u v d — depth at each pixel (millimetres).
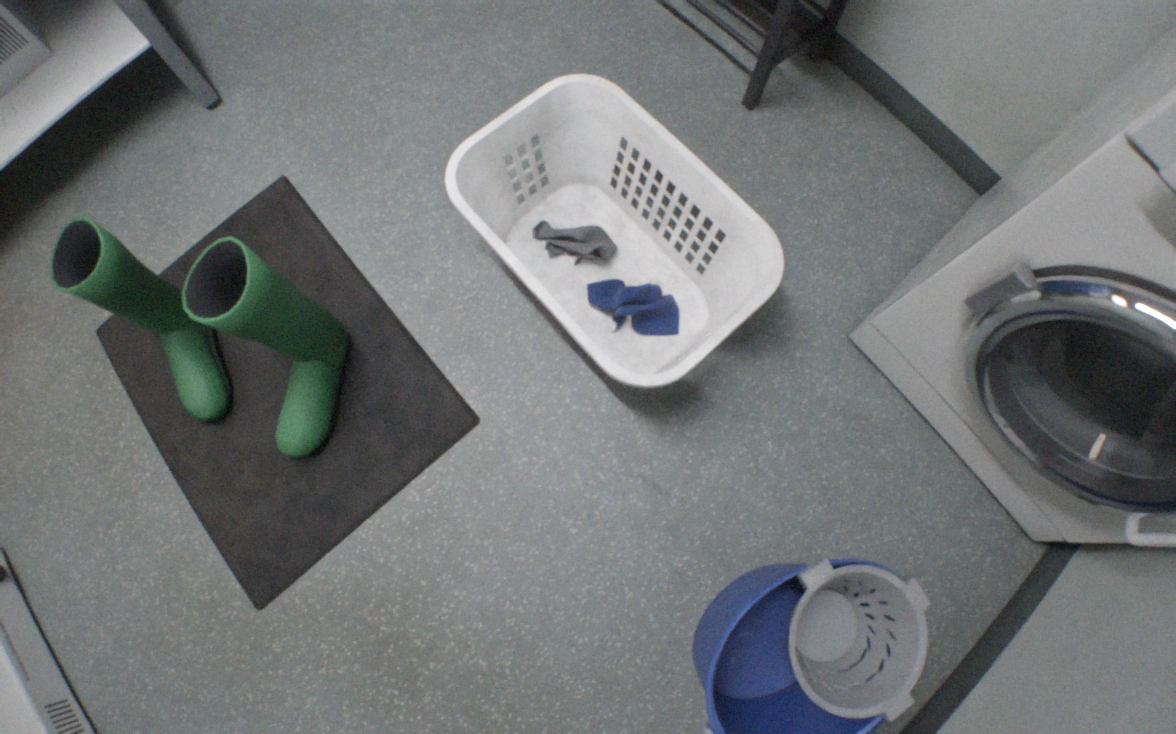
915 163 1301
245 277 913
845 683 818
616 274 1221
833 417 1145
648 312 1149
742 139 1313
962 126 1199
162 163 1314
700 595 1061
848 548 1079
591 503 1106
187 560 1074
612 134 1111
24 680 901
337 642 1039
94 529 1087
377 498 1103
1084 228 587
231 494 1103
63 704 943
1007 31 964
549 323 1198
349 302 1206
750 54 1381
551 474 1120
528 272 935
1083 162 541
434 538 1089
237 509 1096
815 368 1172
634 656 1033
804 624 900
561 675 1025
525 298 1212
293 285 957
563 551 1083
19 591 1030
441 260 1236
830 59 1373
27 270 1245
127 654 1023
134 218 1275
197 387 1085
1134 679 658
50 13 1176
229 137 1329
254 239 1248
